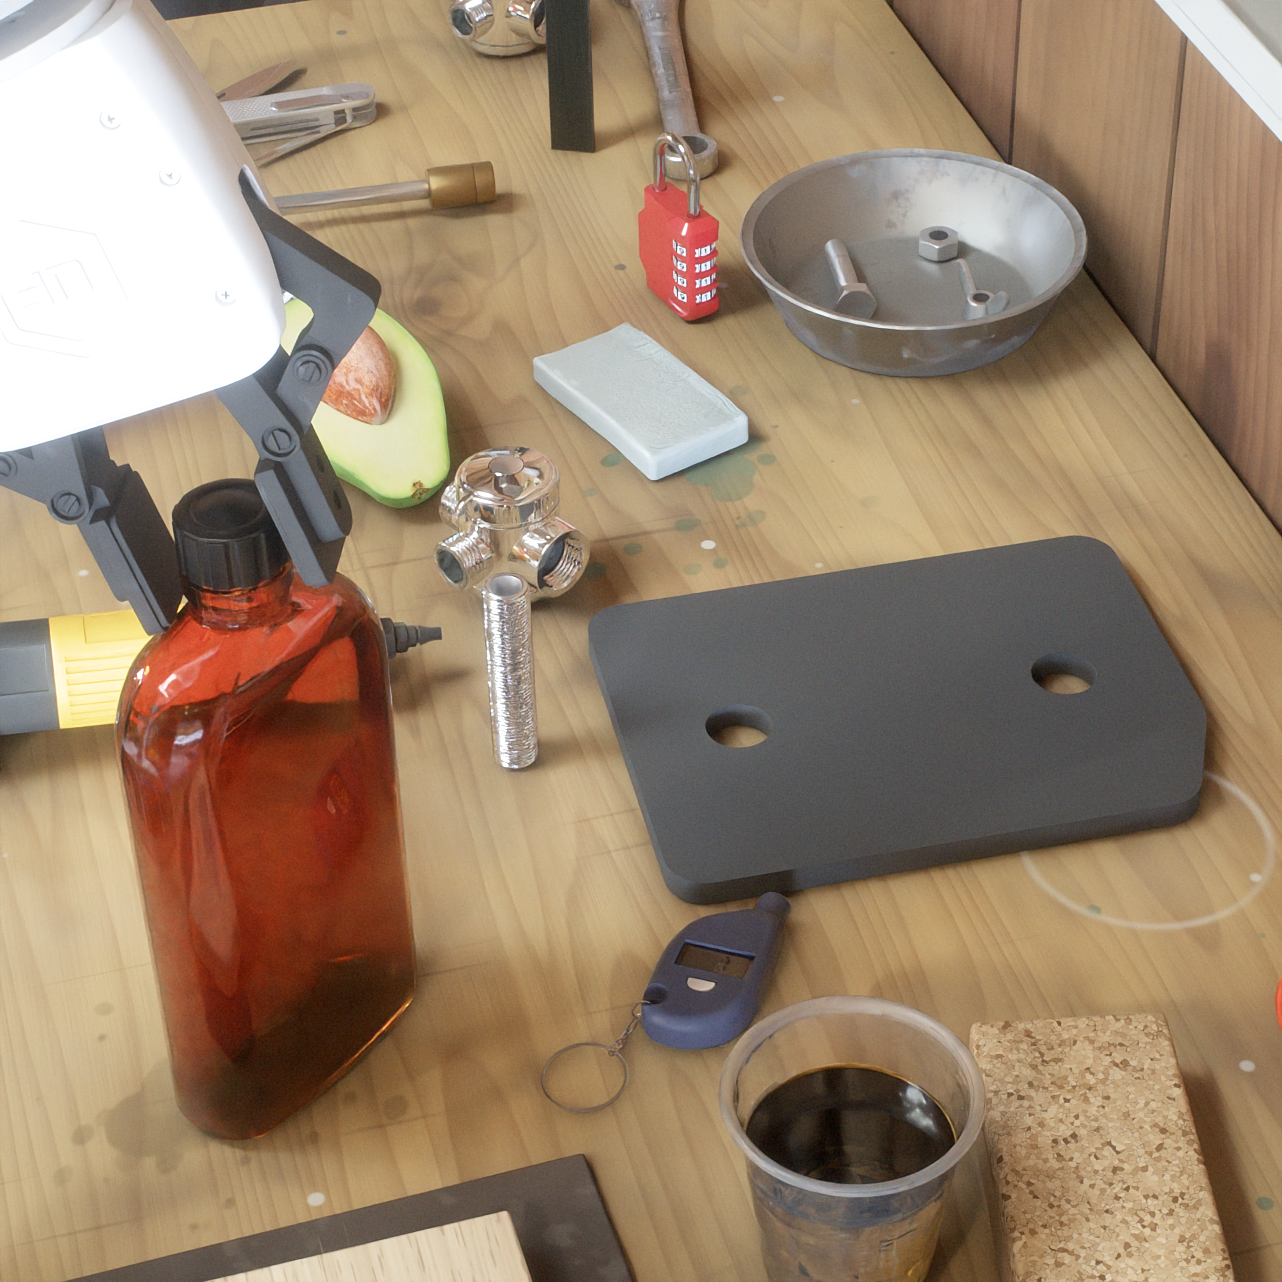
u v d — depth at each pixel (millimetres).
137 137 750
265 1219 909
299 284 791
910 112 1443
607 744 1080
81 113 746
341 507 835
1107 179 1289
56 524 1193
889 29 1512
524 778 1066
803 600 1125
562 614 1140
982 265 1326
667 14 1515
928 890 1016
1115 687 1081
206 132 765
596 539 1177
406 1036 968
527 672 1044
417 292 1324
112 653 1057
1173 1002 973
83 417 791
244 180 802
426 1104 944
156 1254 899
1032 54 1351
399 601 1149
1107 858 1027
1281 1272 885
